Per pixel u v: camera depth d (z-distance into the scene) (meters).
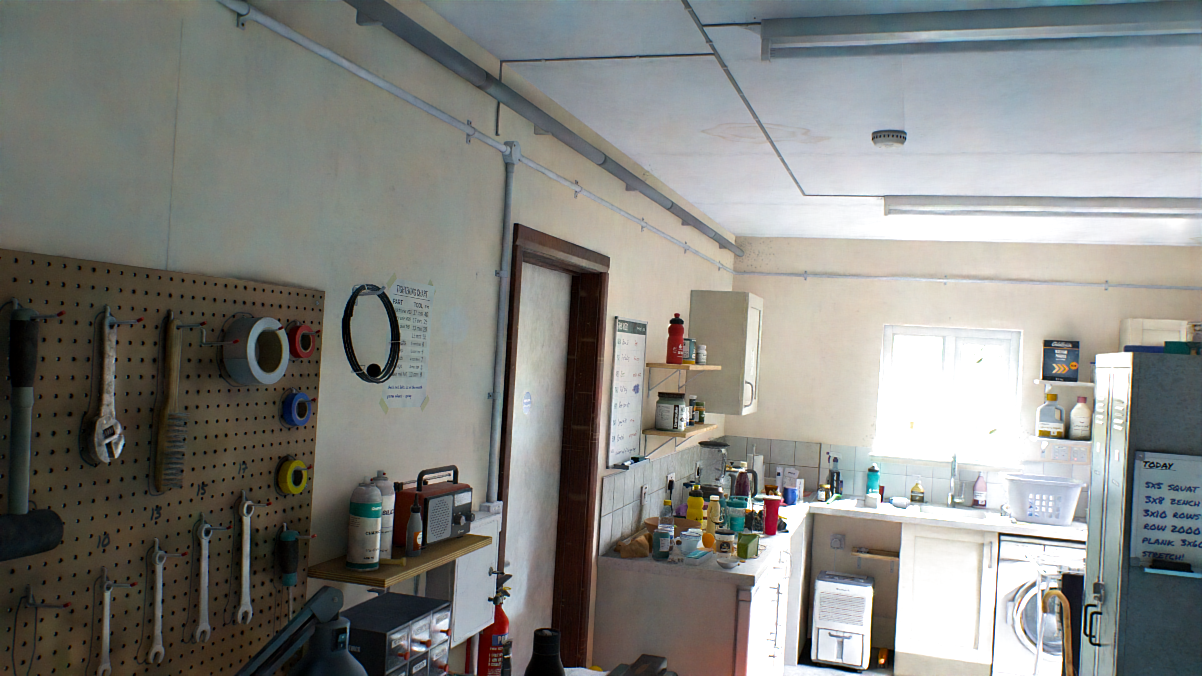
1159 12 2.030
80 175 1.393
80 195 1.394
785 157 3.807
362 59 2.069
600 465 3.825
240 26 1.690
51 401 1.335
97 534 1.423
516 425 3.264
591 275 3.693
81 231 1.399
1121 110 2.868
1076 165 3.644
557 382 3.620
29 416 1.263
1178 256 5.589
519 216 2.922
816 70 2.652
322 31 1.928
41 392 1.319
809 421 6.172
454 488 2.307
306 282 1.921
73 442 1.374
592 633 3.842
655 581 3.772
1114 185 3.975
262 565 1.794
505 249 2.791
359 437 2.137
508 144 2.778
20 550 1.234
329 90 1.961
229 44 1.674
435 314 2.444
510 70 2.803
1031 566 5.241
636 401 4.234
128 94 1.468
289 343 1.819
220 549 1.681
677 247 4.850
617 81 2.875
